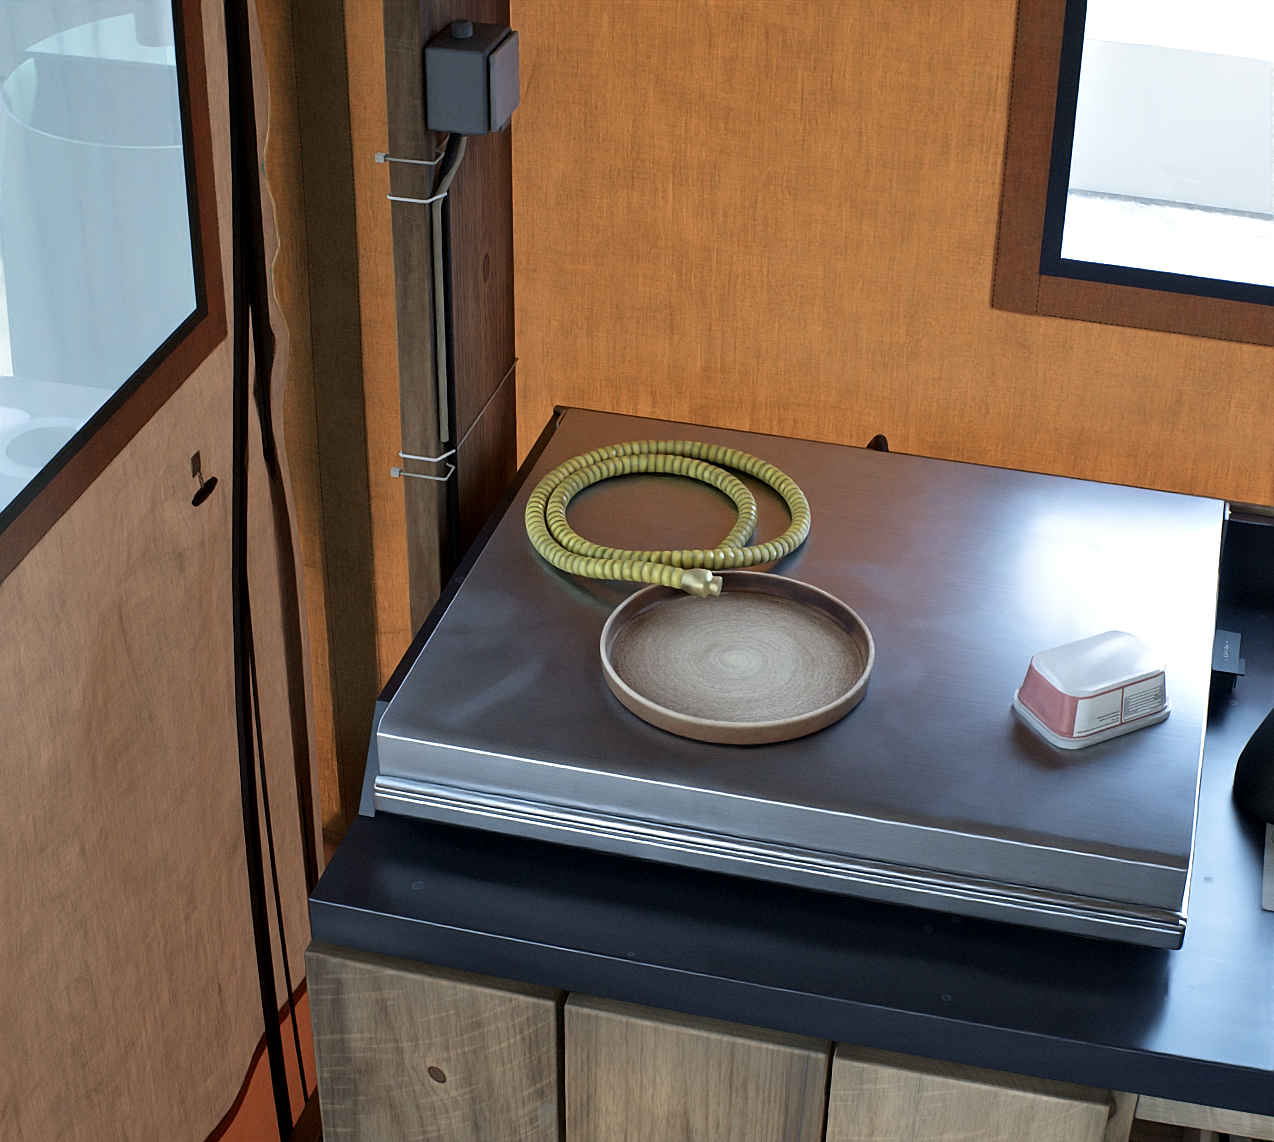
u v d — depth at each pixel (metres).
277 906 2.428
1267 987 1.545
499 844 1.670
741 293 2.060
